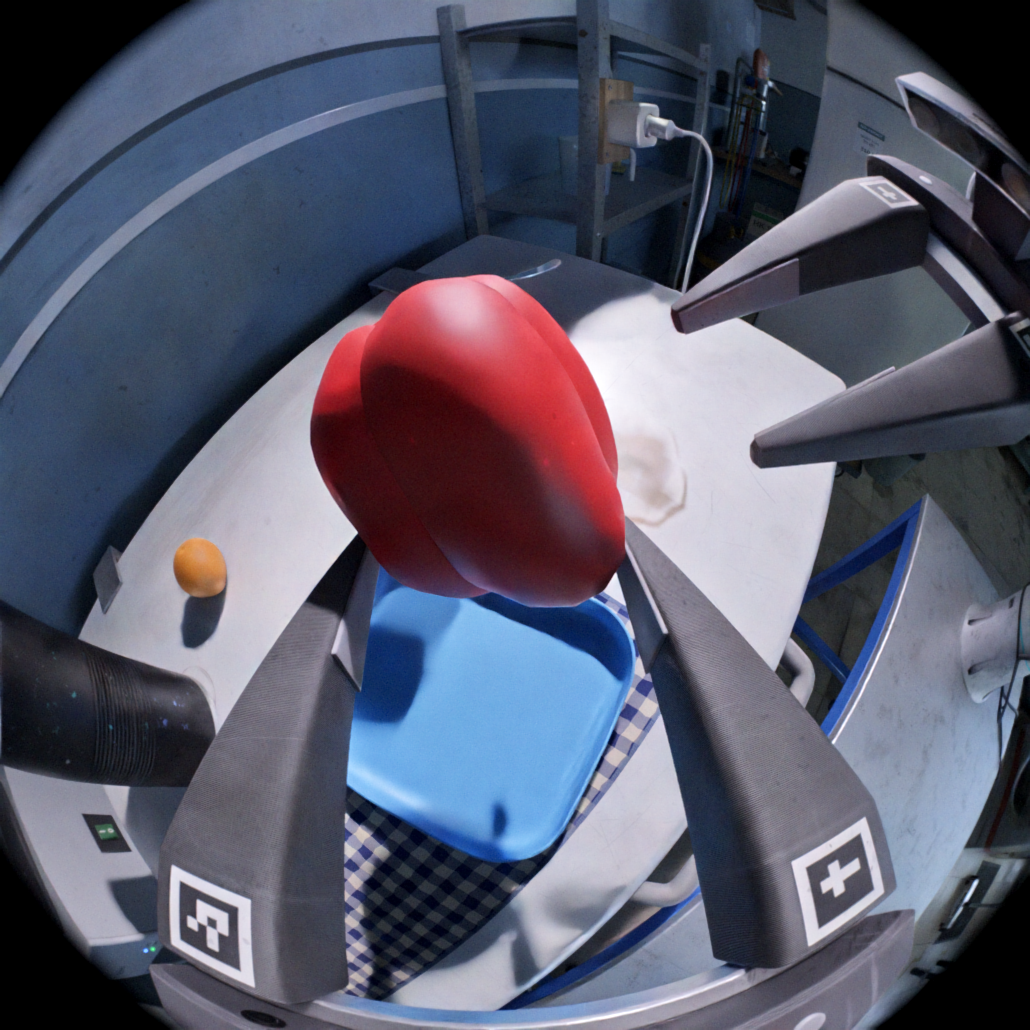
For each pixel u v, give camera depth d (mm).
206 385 393
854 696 302
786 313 911
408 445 73
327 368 82
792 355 372
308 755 55
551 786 204
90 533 301
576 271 450
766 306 97
